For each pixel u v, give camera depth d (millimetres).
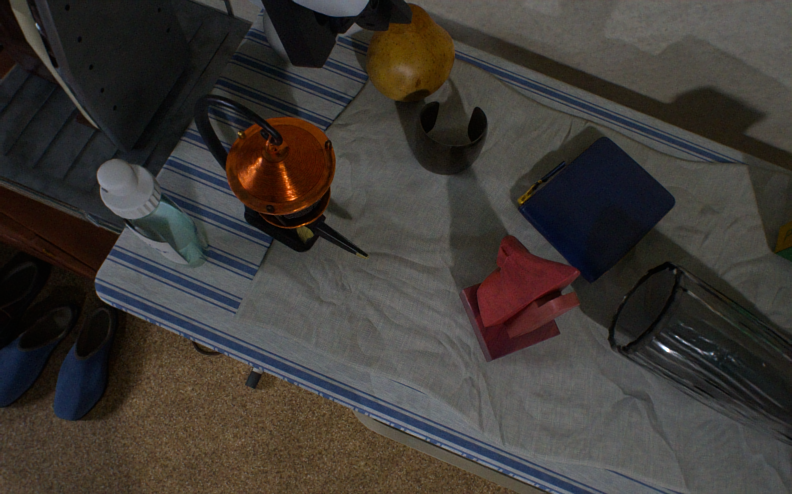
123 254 448
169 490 1168
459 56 534
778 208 507
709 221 498
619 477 424
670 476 426
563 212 466
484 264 469
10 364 1165
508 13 606
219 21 542
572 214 466
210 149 386
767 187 513
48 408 1199
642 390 445
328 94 509
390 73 464
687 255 486
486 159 500
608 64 617
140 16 422
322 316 443
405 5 278
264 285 448
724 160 520
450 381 435
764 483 429
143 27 430
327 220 470
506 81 529
